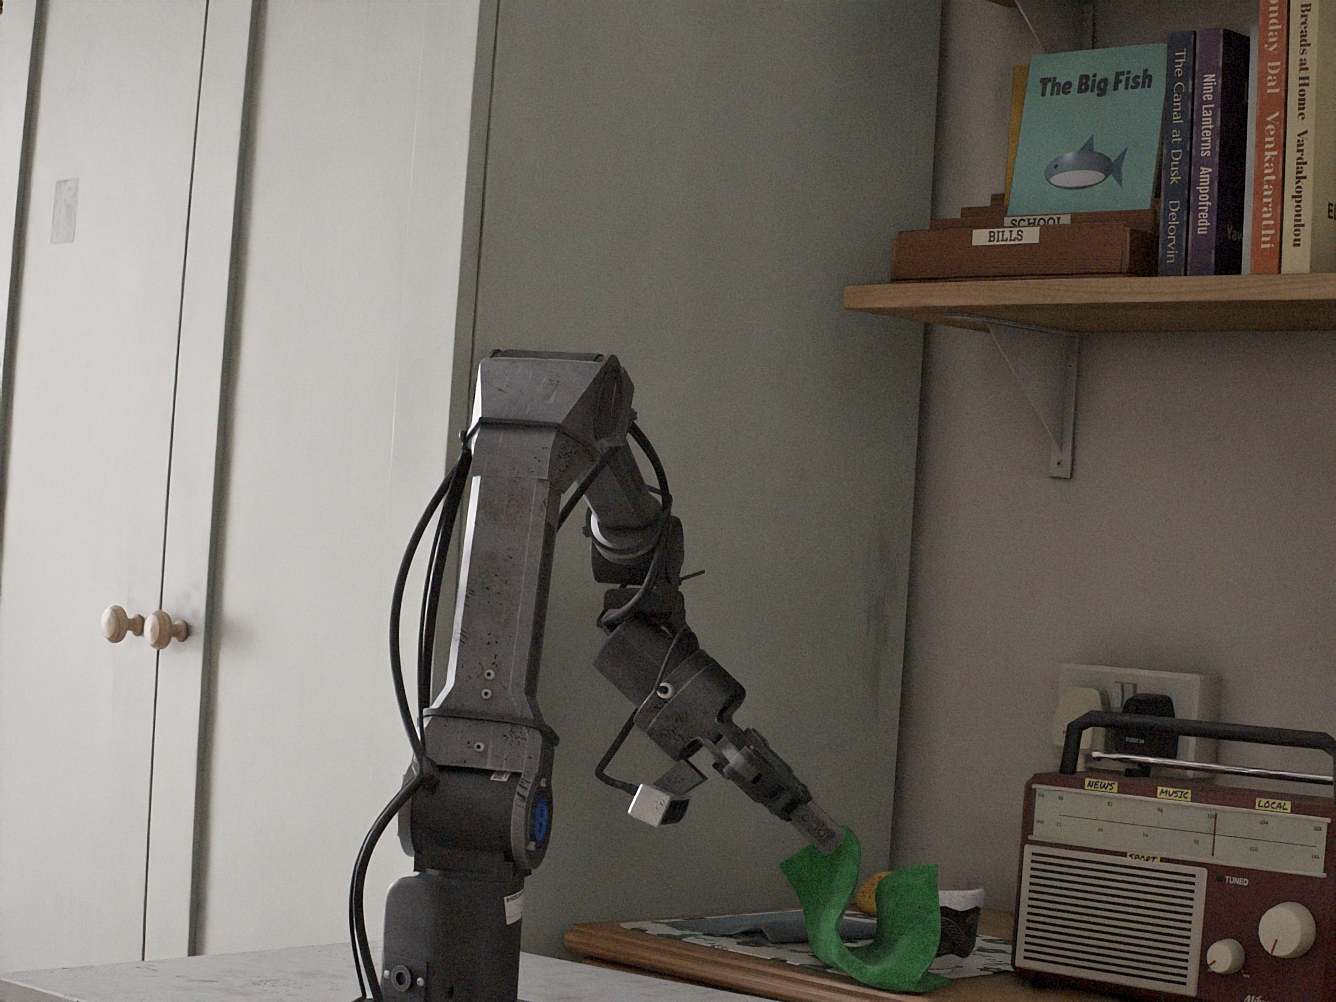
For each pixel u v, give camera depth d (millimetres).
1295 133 1882
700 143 2168
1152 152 2113
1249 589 2123
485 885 1573
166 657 2267
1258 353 2128
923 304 2132
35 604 2453
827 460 2288
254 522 2193
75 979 1587
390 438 2063
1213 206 1970
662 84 2136
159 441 2293
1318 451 2081
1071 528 2260
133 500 2319
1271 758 2097
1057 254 2078
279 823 2146
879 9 2315
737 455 2212
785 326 2246
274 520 2172
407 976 1553
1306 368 2093
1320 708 2066
